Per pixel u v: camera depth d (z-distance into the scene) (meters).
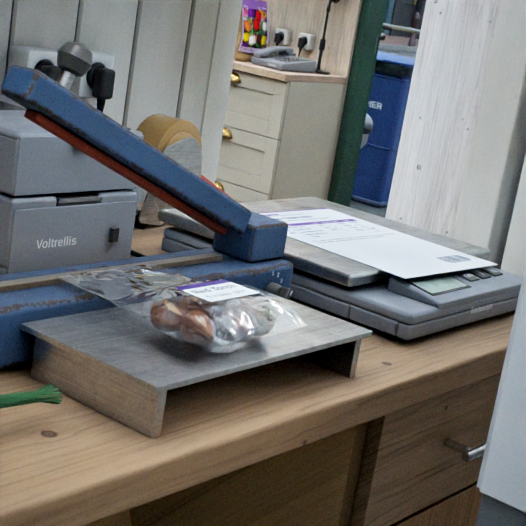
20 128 1.316
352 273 1.356
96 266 1.195
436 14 3.066
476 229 2.940
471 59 3.015
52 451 0.905
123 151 1.112
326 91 4.878
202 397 1.068
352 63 4.960
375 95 6.970
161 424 0.963
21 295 1.060
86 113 1.061
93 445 0.928
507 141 2.865
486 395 1.442
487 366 1.356
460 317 1.403
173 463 0.931
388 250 1.502
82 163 1.370
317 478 1.287
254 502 1.348
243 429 1.009
